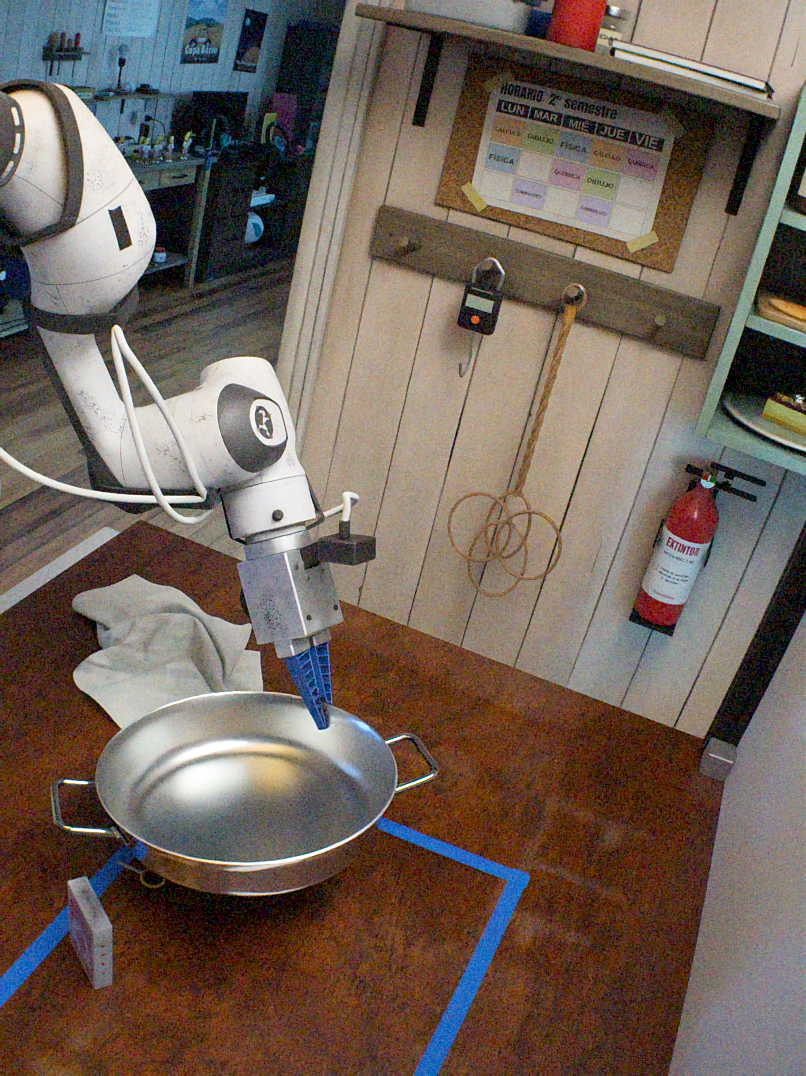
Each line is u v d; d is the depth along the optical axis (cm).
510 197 150.0
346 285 167.8
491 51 142.2
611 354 155.3
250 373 95.0
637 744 125.2
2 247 437.1
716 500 158.1
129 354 77.9
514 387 163.8
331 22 657.8
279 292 567.0
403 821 105.3
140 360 432.0
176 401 88.8
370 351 171.1
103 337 449.1
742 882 88.7
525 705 128.2
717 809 116.3
